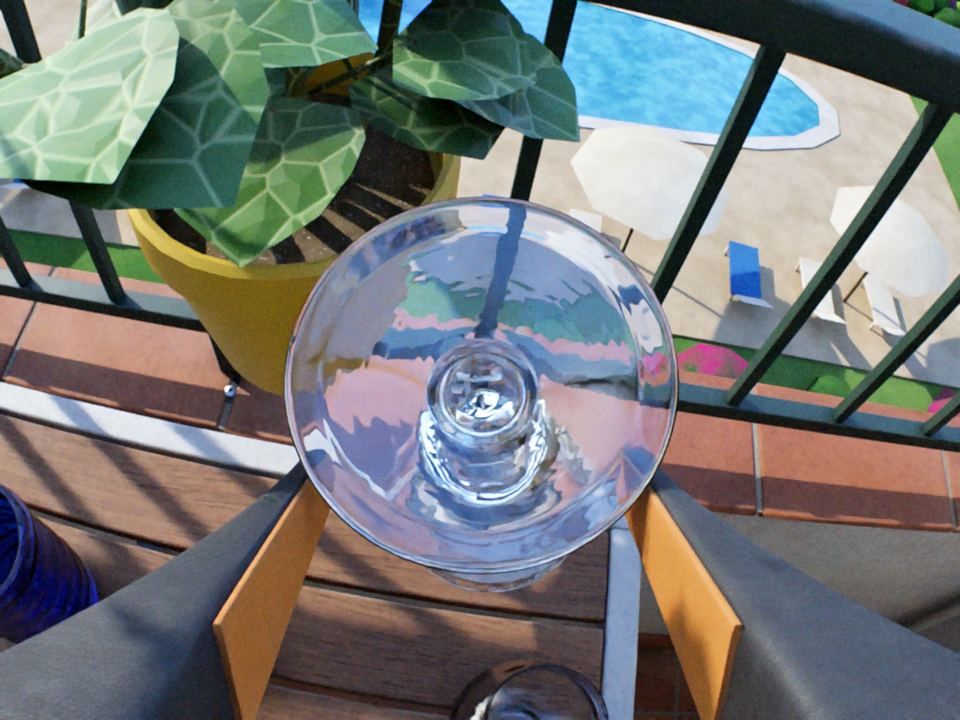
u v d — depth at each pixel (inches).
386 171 12.83
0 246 21.16
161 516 18.46
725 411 24.66
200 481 19.22
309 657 17.12
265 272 10.10
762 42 12.53
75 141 4.37
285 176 7.54
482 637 18.10
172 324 23.78
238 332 12.09
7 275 23.15
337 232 11.94
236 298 10.47
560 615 18.75
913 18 12.26
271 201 7.44
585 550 19.81
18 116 4.46
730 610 3.22
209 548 3.72
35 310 25.86
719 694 3.17
